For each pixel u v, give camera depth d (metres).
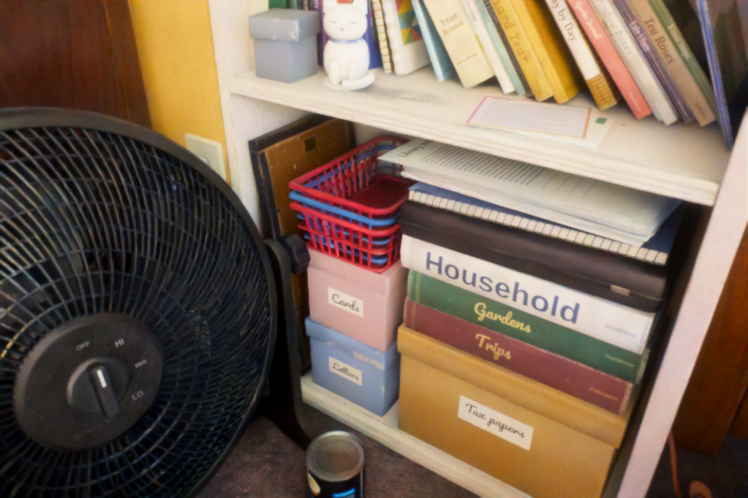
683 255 0.636
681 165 0.522
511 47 0.671
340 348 0.885
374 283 0.786
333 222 0.759
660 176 0.510
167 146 0.613
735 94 0.573
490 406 0.762
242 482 0.843
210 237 0.633
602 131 0.585
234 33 0.740
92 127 0.561
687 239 0.642
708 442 0.877
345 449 0.757
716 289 0.521
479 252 0.658
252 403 0.749
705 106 0.599
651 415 0.612
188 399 0.624
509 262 0.643
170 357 0.599
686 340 0.557
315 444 0.764
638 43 0.605
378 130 0.975
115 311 0.551
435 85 0.726
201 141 0.826
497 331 0.707
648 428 0.621
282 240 0.759
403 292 0.830
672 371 0.578
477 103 0.667
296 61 0.722
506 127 0.589
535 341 0.682
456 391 0.786
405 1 0.749
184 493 0.711
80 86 0.734
